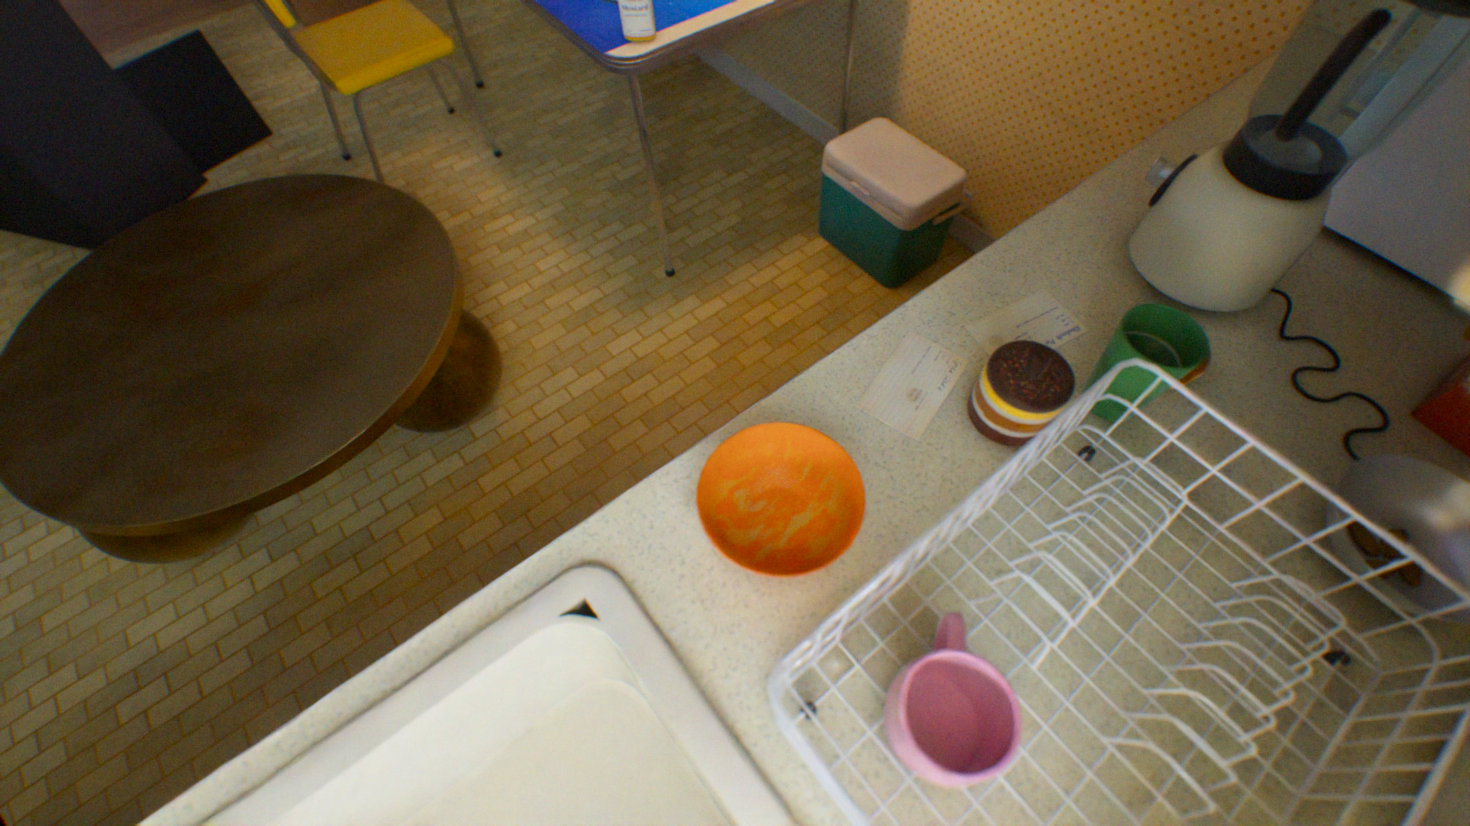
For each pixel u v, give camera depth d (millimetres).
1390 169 735
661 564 590
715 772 488
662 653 536
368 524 1571
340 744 497
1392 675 536
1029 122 1683
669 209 2193
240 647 1411
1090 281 782
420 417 1506
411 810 614
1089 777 485
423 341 1370
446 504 1601
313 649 1410
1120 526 610
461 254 2079
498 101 2548
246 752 504
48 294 1449
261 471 1200
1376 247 786
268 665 1391
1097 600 545
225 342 1370
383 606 1462
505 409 1754
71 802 1241
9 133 1690
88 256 1515
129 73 1955
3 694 1348
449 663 531
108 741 1305
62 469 1202
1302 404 685
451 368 1487
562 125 2458
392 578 1498
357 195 1630
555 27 1495
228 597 1472
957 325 744
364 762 498
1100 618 563
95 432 1247
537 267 2045
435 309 1419
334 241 1539
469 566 1515
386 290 1451
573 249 2089
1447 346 729
